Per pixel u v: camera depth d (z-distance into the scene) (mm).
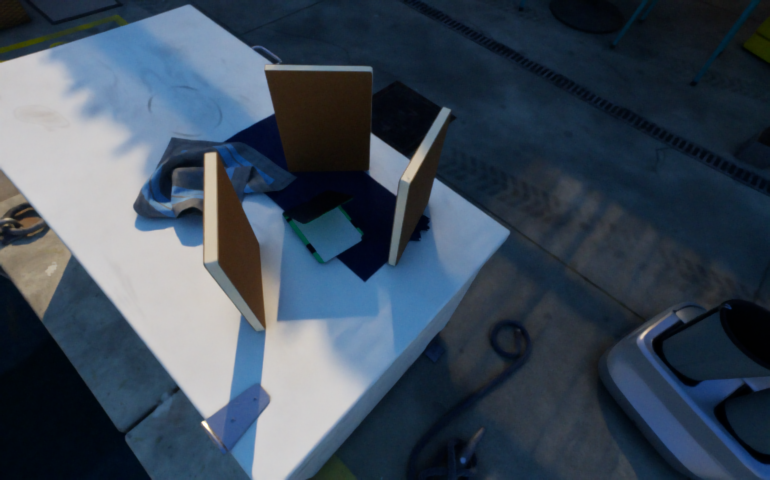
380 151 736
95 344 917
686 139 1694
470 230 652
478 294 1203
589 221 1400
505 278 1242
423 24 2046
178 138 708
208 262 352
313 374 505
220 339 519
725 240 1401
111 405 851
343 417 483
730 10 2384
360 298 569
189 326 525
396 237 526
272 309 548
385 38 1943
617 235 1375
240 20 1922
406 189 432
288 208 642
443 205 677
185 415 850
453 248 630
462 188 1436
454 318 1153
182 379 488
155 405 865
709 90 1915
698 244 1383
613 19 2190
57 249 1042
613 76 1923
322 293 568
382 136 1553
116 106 744
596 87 1860
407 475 924
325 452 709
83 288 989
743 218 1468
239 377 495
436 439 971
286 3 2046
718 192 1534
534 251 1308
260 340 523
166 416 847
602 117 1738
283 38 1868
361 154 666
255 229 618
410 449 954
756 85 1964
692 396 874
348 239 613
